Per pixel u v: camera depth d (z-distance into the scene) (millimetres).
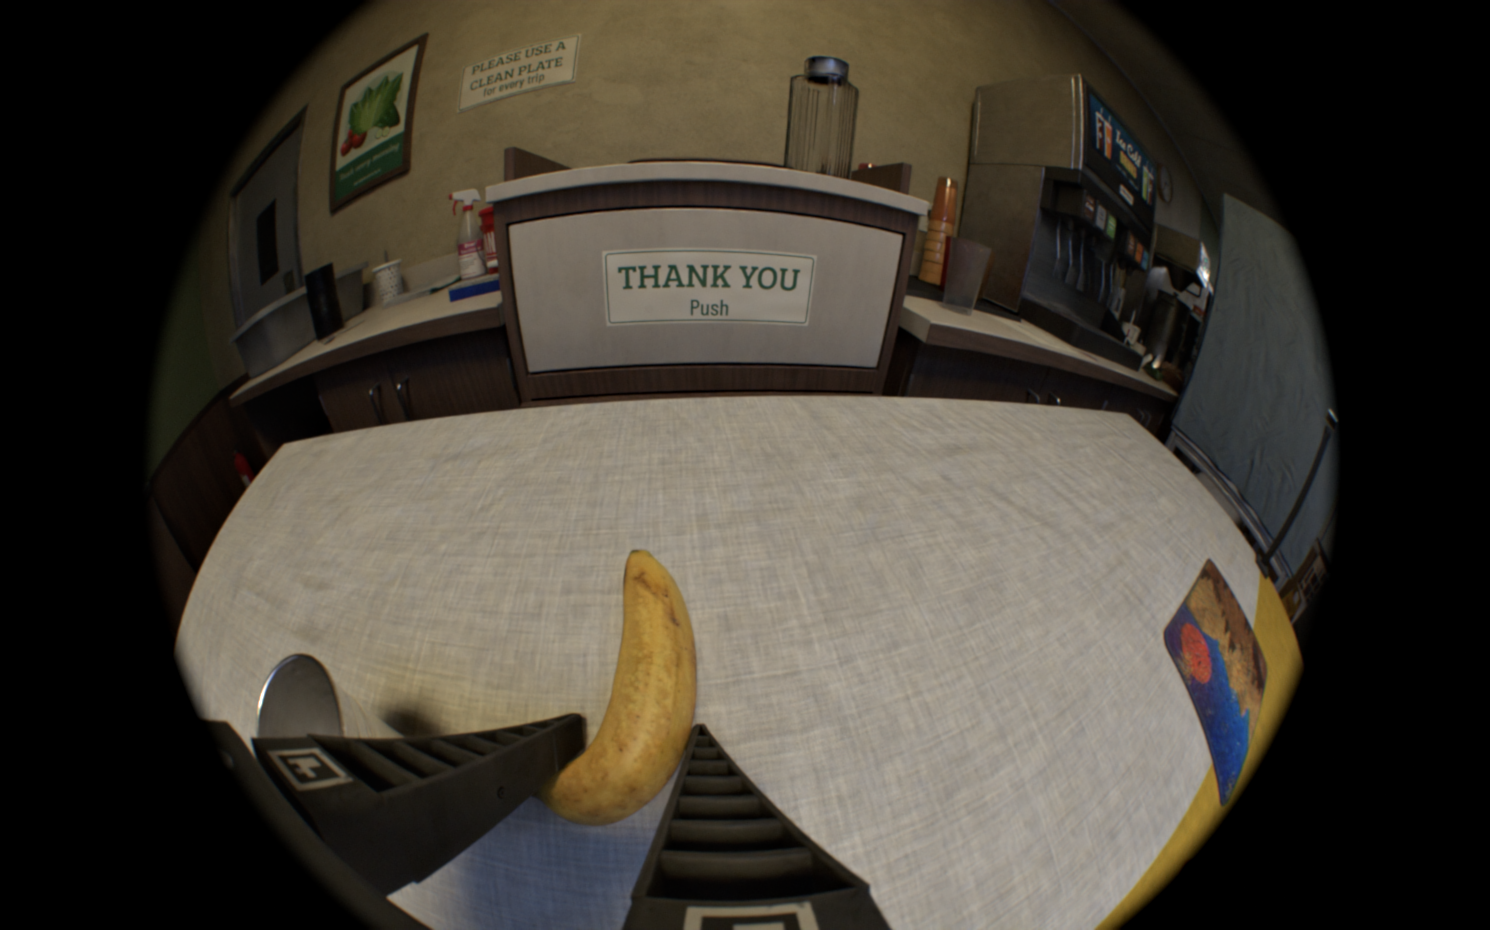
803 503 285
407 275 801
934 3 399
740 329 521
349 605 149
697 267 455
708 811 64
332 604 143
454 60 374
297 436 642
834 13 504
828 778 127
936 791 114
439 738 65
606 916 60
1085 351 676
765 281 480
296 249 493
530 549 226
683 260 446
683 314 494
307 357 378
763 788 124
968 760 125
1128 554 234
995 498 302
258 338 299
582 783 98
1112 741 101
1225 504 1611
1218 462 490
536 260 404
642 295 467
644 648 147
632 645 150
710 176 369
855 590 220
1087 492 319
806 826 108
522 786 74
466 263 759
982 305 763
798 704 160
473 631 168
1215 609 138
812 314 520
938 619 201
